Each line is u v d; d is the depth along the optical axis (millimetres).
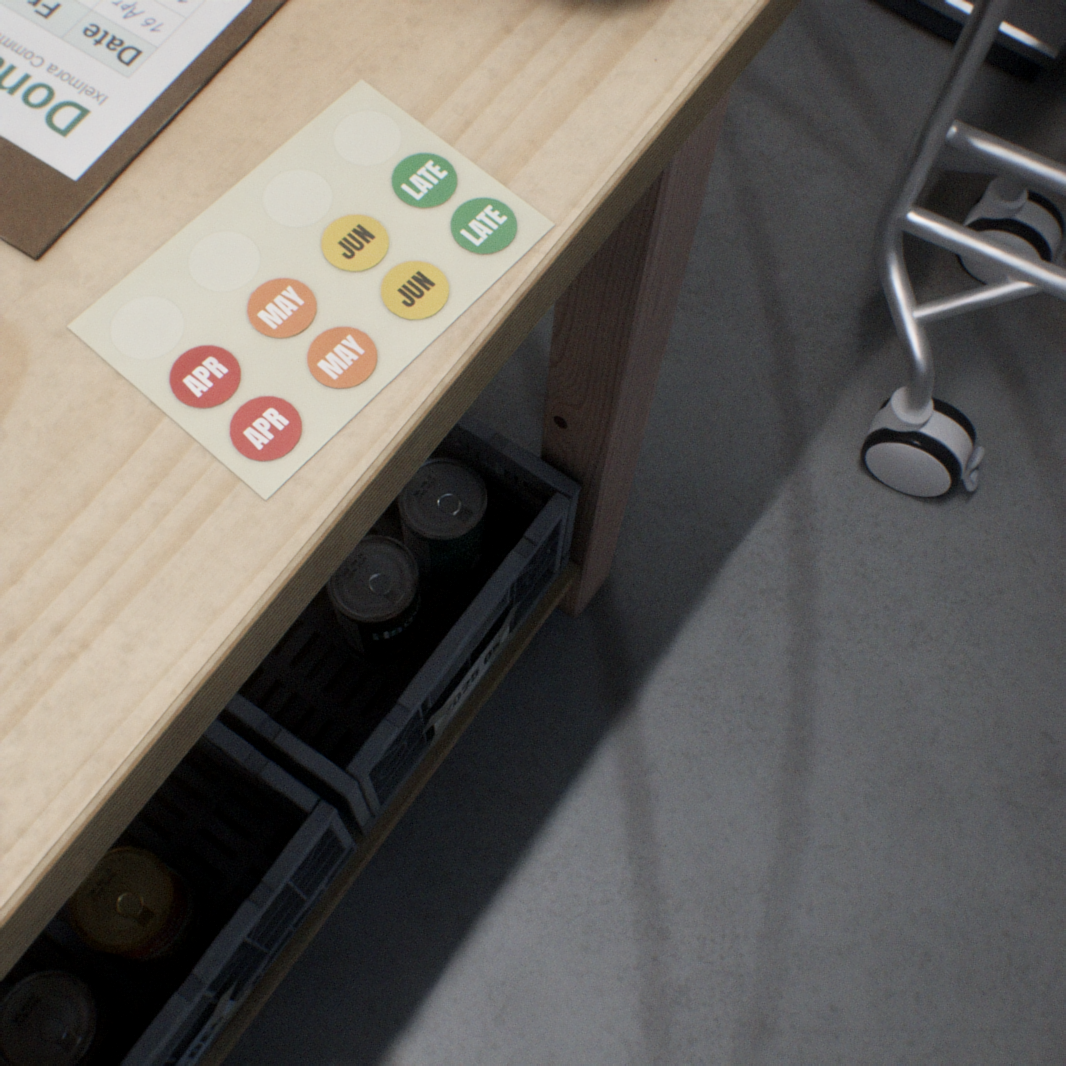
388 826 1087
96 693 408
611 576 1351
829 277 1503
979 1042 1189
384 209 481
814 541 1375
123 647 414
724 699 1305
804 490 1397
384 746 936
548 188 489
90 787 397
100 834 411
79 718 405
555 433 995
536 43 515
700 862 1242
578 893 1227
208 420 446
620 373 859
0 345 455
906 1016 1195
